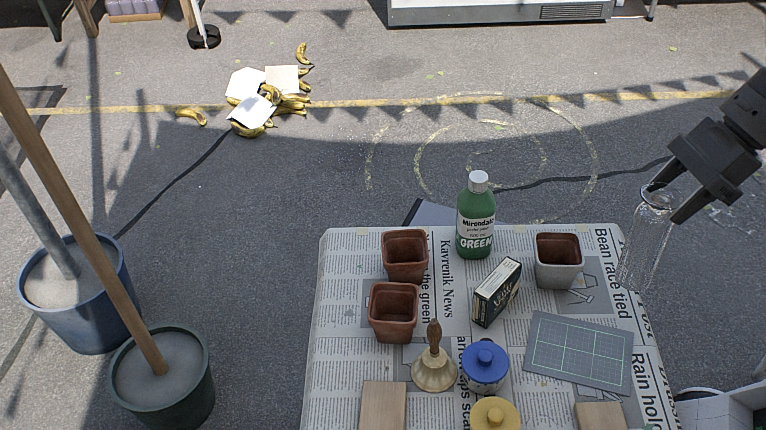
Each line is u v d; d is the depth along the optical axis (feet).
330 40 10.690
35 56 10.781
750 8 10.761
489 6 10.392
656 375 3.662
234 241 7.671
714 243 7.302
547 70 9.800
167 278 7.326
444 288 4.158
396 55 10.283
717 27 10.406
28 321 7.001
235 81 9.667
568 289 4.106
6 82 3.557
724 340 6.433
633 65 9.784
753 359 6.272
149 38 11.010
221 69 10.243
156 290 7.213
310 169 8.495
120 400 5.509
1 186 8.549
